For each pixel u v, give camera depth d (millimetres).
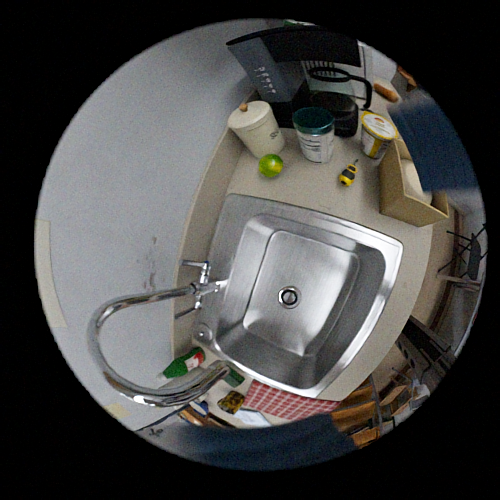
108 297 162
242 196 374
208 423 673
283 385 289
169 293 247
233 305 437
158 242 271
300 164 321
